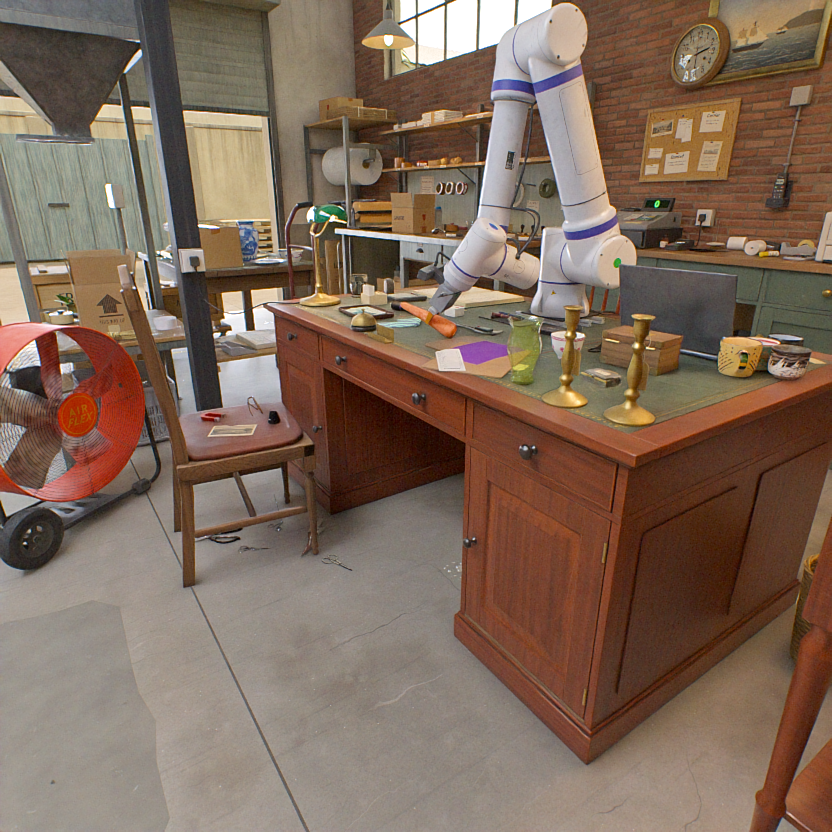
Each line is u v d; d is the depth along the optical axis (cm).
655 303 154.8
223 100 534.0
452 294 164.1
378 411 223.3
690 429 106.5
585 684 122.4
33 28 217.4
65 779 123.3
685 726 135.4
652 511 110.5
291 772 124.7
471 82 463.5
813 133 278.5
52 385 210.1
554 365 146.9
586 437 103.9
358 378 182.5
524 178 431.7
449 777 123.5
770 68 286.1
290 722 136.5
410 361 150.6
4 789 121.3
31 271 364.5
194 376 255.7
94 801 118.8
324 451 219.5
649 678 133.7
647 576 116.5
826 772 101.6
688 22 316.0
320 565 194.4
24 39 218.8
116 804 118.2
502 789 121.0
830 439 153.6
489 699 142.6
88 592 181.4
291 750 129.6
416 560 197.0
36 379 211.1
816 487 158.8
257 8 520.2
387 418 226.8
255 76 543.3
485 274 173.5
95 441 230.2
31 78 229.8
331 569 192.3
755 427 125.2
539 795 119.8
